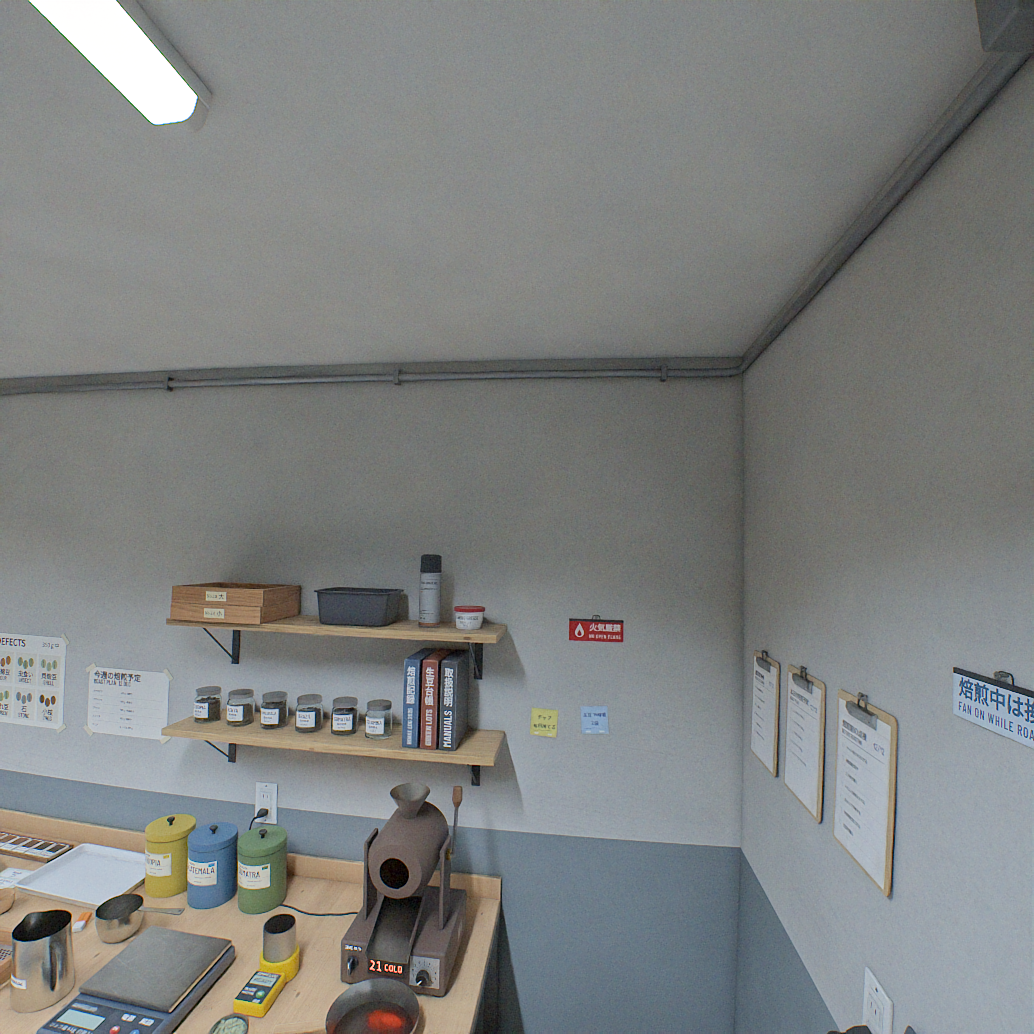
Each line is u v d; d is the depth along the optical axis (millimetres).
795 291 1076
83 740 1614
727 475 1435
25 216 848
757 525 1309
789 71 569
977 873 540
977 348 566
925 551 658
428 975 1065
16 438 1724
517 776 1446
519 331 1327
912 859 655
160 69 539
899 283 713
